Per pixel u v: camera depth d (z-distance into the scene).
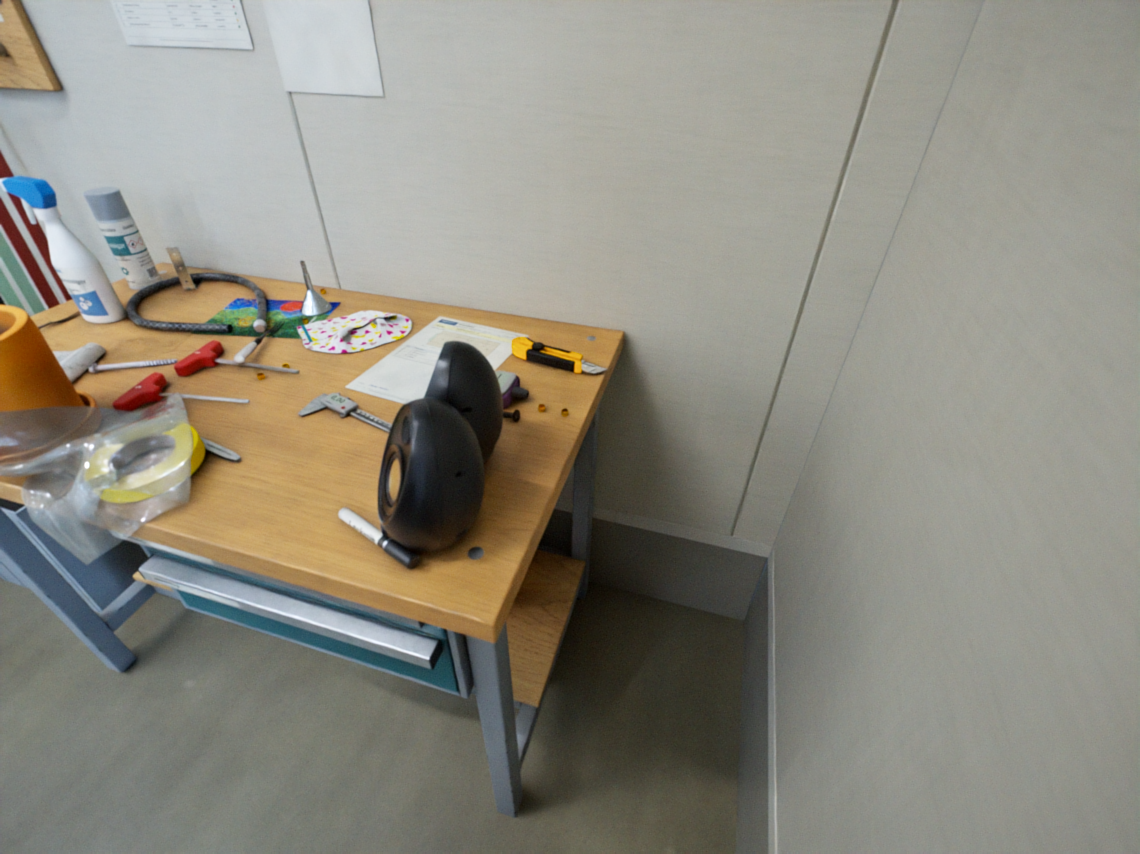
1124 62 0.401
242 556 0.653
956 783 0.434
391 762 1.245
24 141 1.272
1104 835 0.296
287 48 0.967
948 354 0.595
